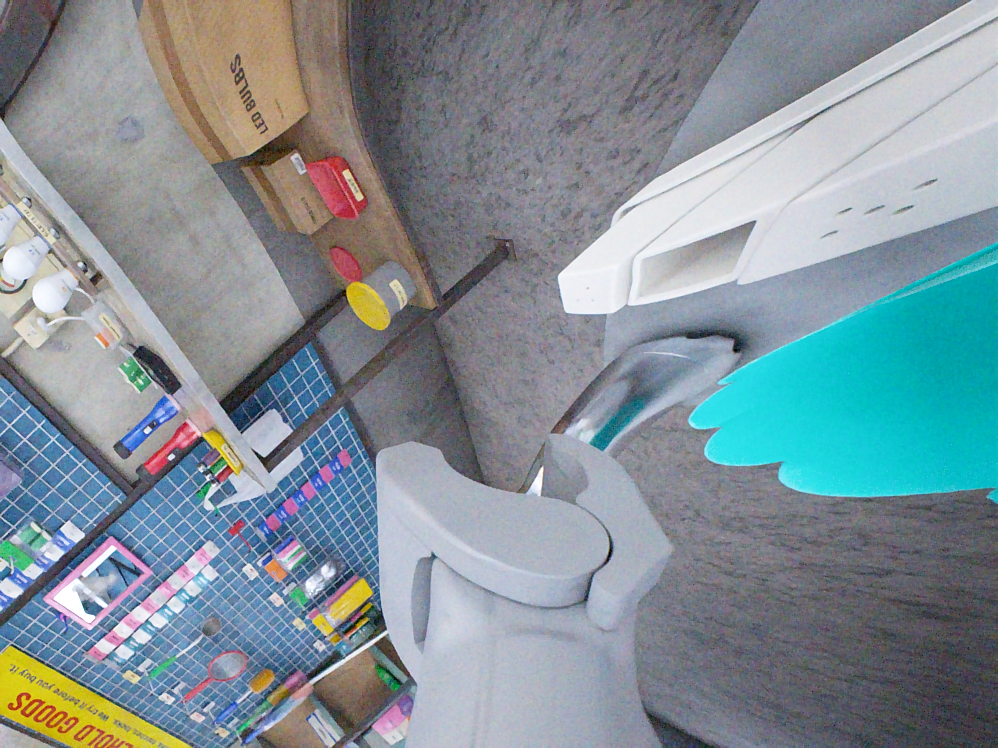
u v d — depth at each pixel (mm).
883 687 1478
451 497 167
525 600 135
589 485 155
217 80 807
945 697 1435
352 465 1810
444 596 149
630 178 908
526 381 1493
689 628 1628
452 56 984
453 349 1724
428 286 1100
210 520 1671
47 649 1660
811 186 333
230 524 1707
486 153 1012
